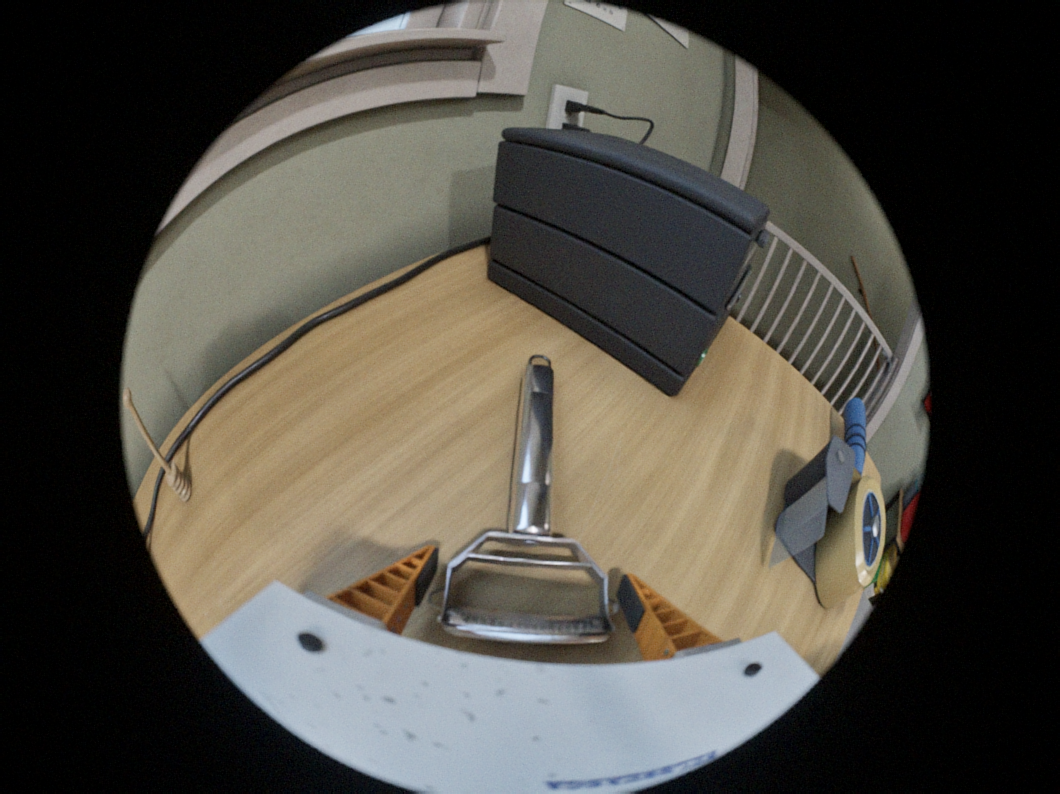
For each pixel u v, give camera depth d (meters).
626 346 0.238
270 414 0.186
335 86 0.108
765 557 0.161
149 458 0.123
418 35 0.086
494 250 0.273
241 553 0.124
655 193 0.159
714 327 0.184
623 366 0.251
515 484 0.166
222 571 0.109
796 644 0.109
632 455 0.203
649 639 0.097
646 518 0.177
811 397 0.268
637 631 0.109
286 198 0.175
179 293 0.122
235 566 0.117
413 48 0.120
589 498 0.182
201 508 0.128
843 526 0.132
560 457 0.197
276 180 0.153
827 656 0.077
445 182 0.291
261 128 0.085
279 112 0.086
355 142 0.186
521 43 0.168
